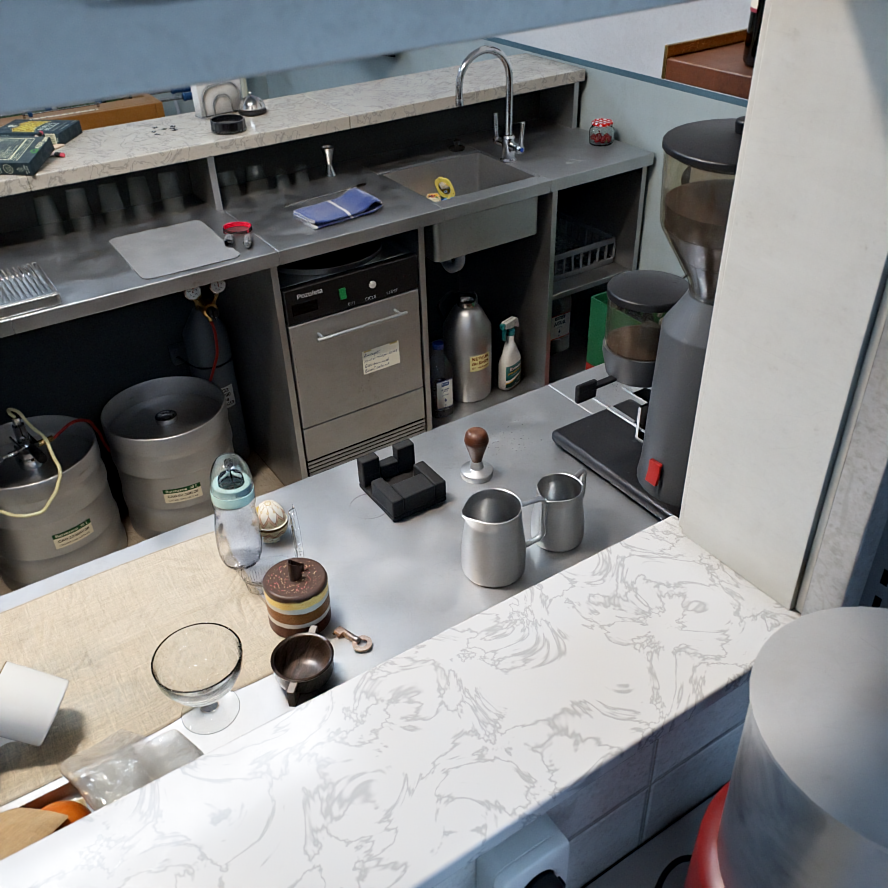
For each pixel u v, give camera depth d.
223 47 0.314
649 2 0.407
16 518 2.428
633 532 1.361
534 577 1.286
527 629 0.907
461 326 3.015
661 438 1.329
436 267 3.399
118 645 1.198
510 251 3.127
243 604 1.256
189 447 2.590
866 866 0.570
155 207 2.653
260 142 2.572
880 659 0.657
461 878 0.782
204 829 0.738
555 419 1.624
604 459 1.467
